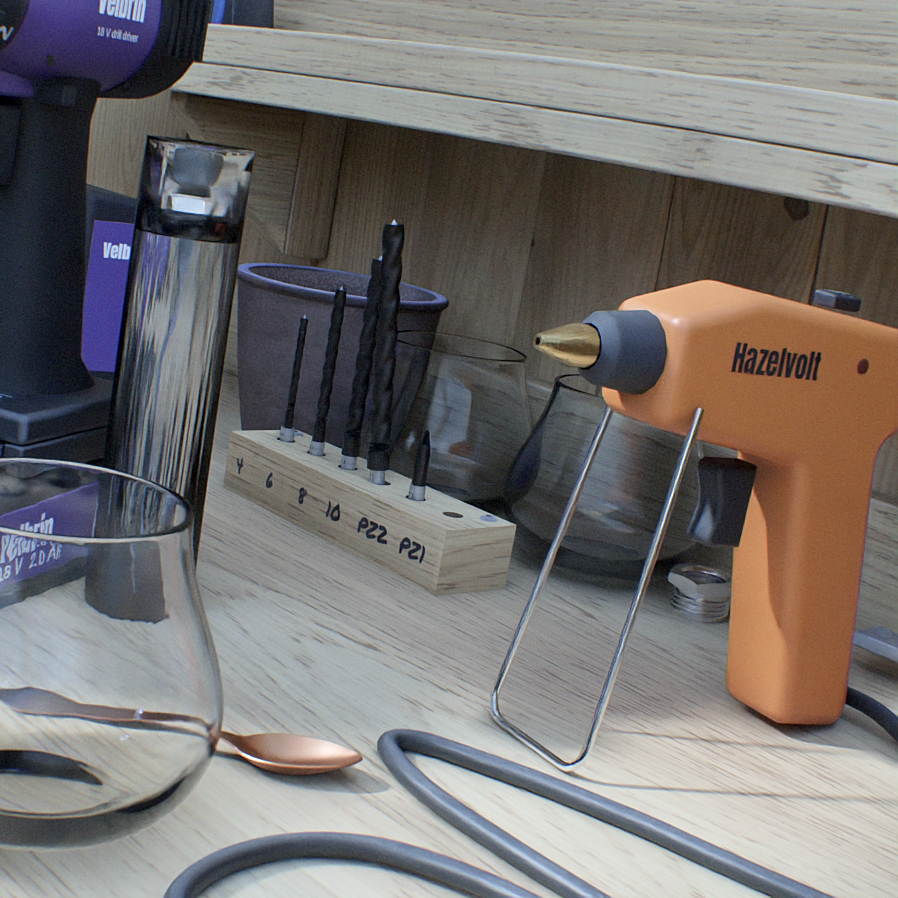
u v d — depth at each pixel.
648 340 0.454
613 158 0.618
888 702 0.588
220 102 0.914
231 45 0.824
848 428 0.504
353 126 0.983
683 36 0.733
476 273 0.898
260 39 0.803
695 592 0.651
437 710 0.507
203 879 0.358
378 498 0.659
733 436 0.476
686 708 0.547
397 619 0.594
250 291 0.790
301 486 0.699
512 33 0.821
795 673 0.523
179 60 0.580
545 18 0.802
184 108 0.899
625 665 0.584
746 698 0.542
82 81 0.538
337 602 0.602
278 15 0.983
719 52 0.716
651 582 0.708
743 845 0.438
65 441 0.550
